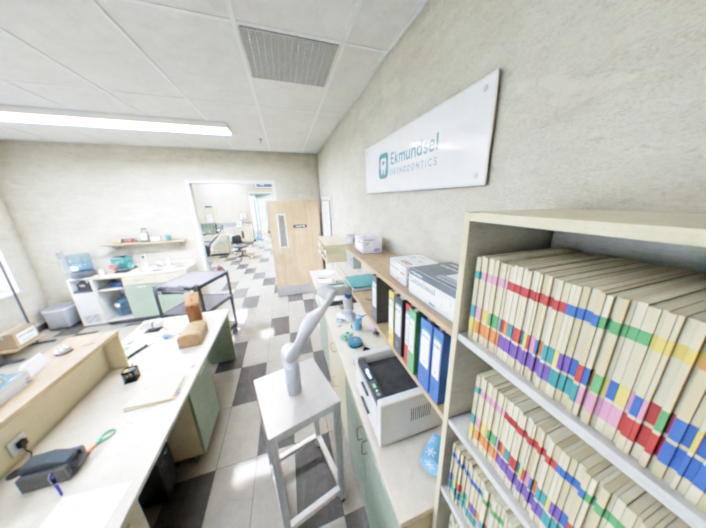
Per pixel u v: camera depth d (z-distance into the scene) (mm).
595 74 564
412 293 1015
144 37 1328
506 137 800
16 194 3542
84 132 3104
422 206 1332
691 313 286
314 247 4996
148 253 4281
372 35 1341
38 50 1423
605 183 568
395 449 1107
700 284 373
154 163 3979
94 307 3929
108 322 4093
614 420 356
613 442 360
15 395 1232
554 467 450
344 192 2994
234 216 11290
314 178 4893
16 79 1754
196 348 2145
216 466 1849
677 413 296
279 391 1458
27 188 3564
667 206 479
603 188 572
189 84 1871
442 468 809
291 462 1869
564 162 645
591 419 385
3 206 3510
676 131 459
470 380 732
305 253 4973
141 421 1441
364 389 1226
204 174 4250
